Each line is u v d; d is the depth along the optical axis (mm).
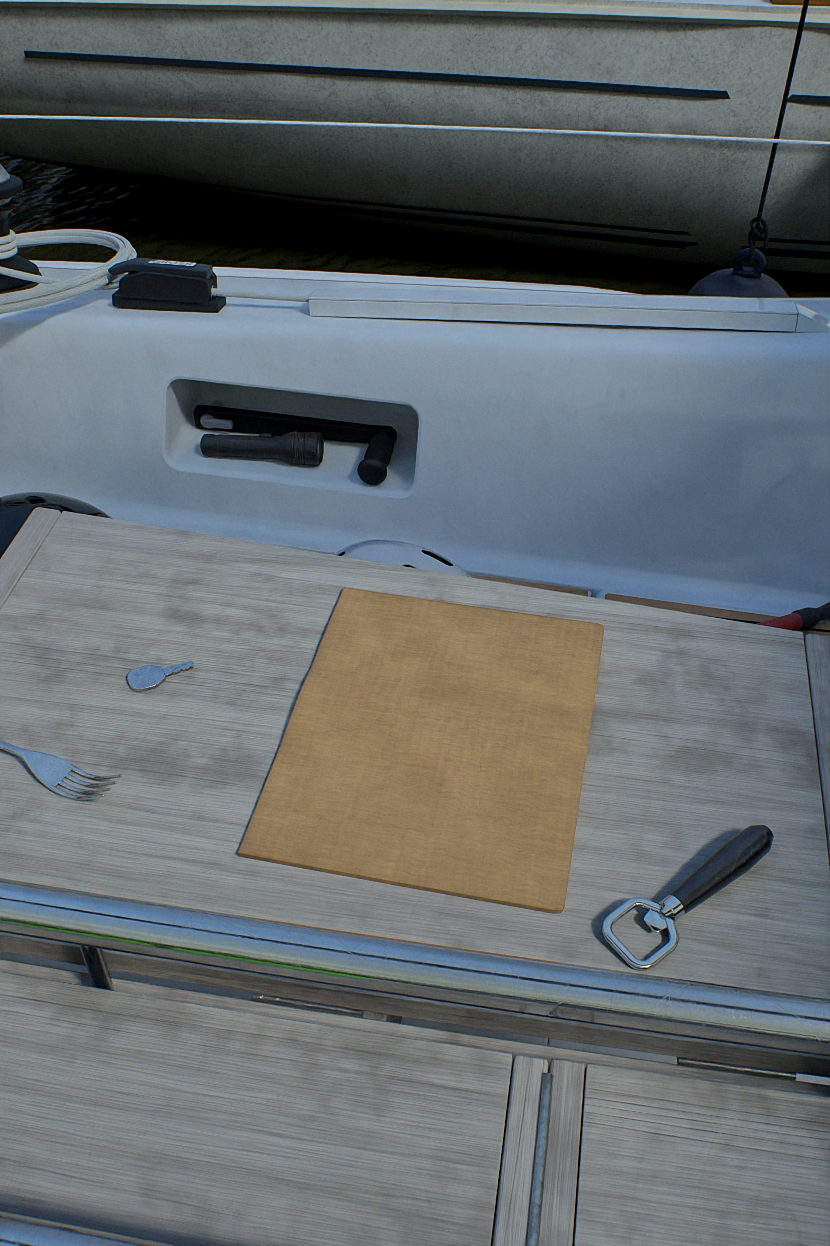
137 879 773
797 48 1755
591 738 871
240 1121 627
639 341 1472
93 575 1002
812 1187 603
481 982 633
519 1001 631
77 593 985
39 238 1797
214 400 1721
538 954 735
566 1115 632
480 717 875
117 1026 667
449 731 865
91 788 829
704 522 1509
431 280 2046
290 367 1543
